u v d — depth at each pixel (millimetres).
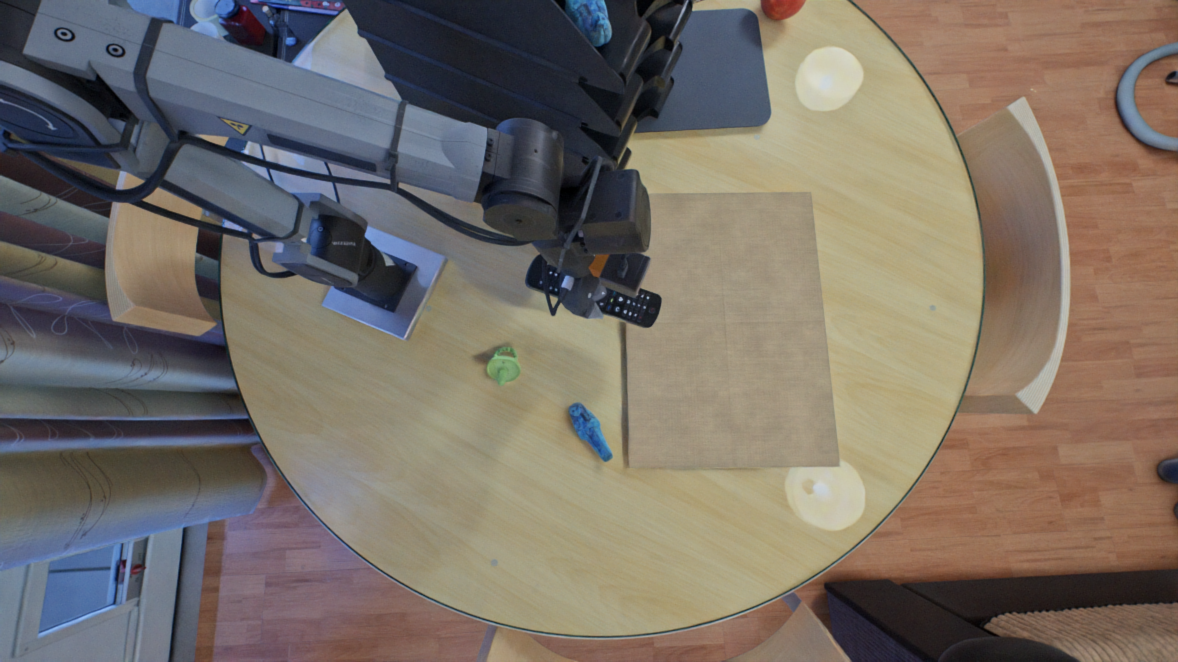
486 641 577
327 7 1249
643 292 568
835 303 648
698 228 660
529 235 353
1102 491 1306
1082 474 1315
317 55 735
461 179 298
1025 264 682
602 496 601
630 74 404
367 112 275
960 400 621
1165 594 1062
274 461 614
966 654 760
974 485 1313
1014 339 660
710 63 714
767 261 649
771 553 586
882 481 601
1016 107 648
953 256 660
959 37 1597
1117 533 1284
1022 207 688
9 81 209
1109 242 1448
